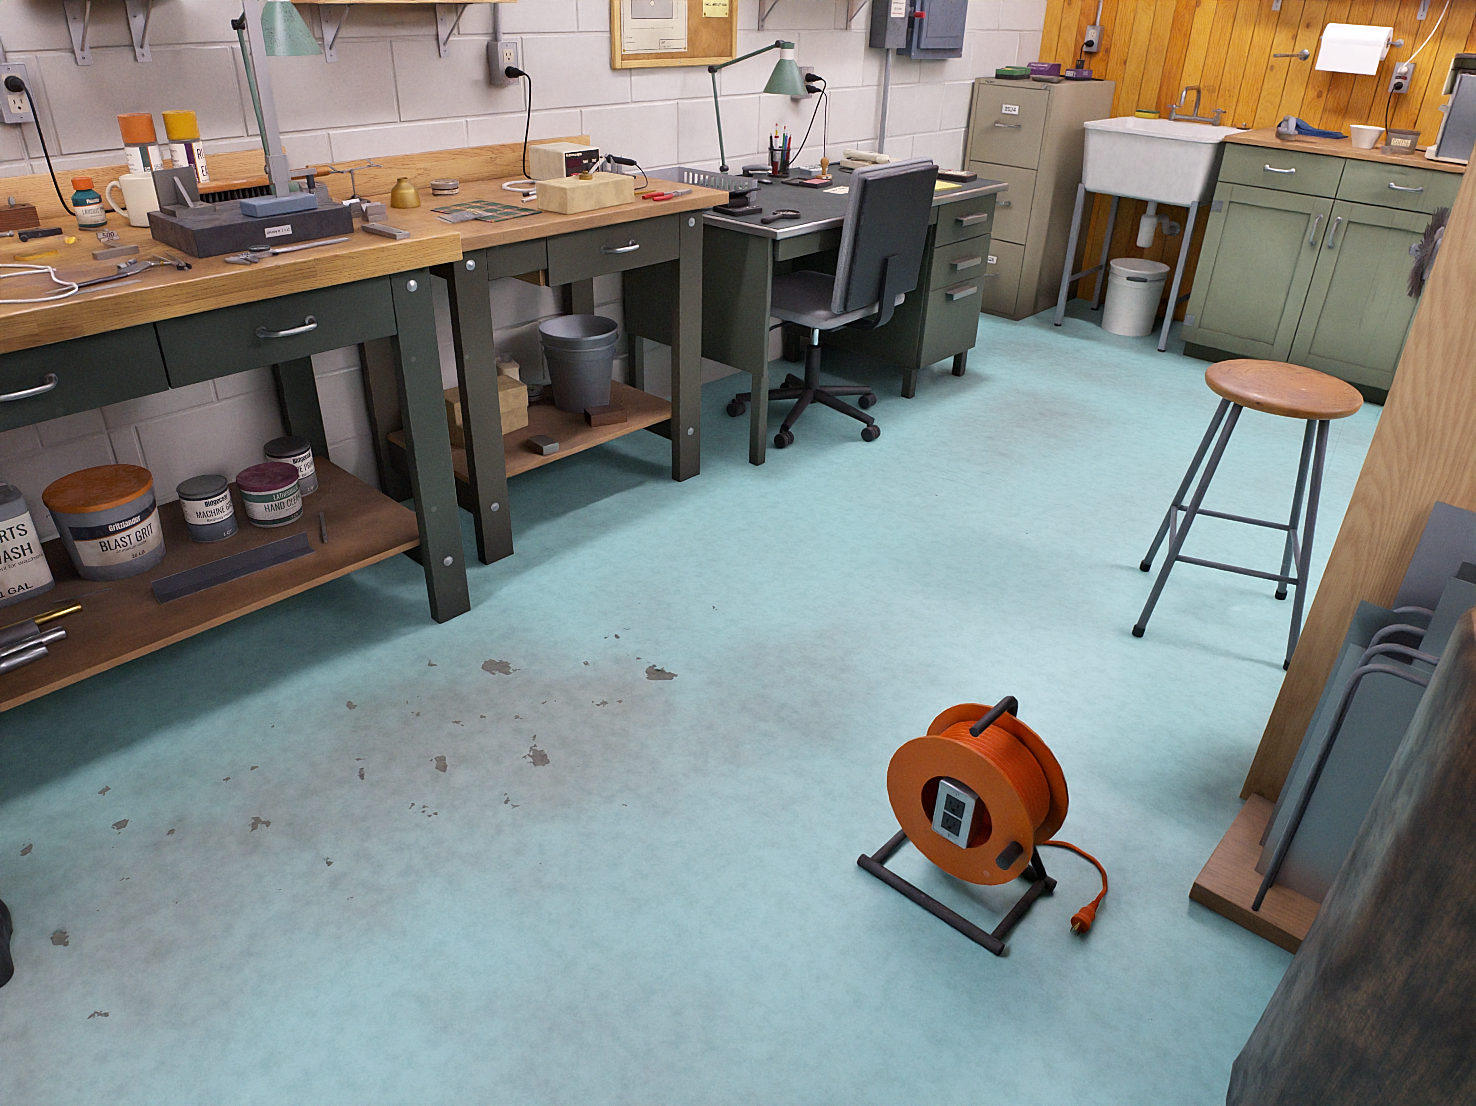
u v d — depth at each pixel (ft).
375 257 6.052
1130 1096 4.479
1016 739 5.202
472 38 8.555
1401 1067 3.296
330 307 6.123
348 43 7.792
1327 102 13.105
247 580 6.834
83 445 7.412
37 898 5.279
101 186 6.828
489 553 8.460
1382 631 4.749
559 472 10.135
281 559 7.073
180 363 5.575
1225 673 7.375
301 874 5.505
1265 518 9.628
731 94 11.033
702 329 10.203
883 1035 4.740
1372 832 3.570
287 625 7.634
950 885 5.562
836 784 6.259
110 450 7.583
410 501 9.500
